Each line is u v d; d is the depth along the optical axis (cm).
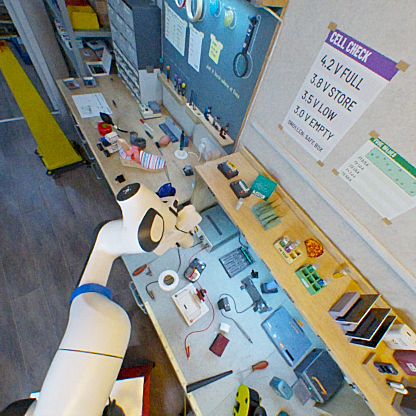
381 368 57.2
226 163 88.1
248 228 76.7
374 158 57.3
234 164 93.0
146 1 111.4
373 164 58.0
